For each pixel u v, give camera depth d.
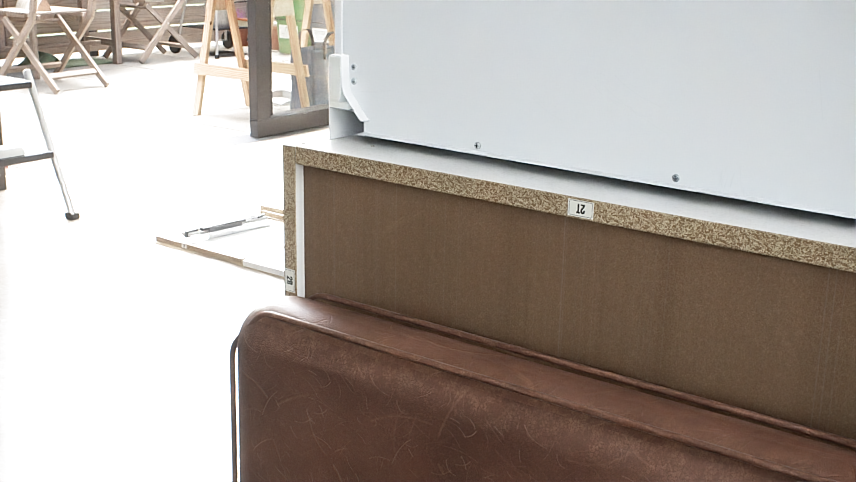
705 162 0.912
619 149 0.957
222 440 2.281
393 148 1.108
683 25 0.900
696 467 0.789
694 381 0.910
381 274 1.093
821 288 0.831
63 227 3.794
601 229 0.934
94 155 4.929
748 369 0.879
